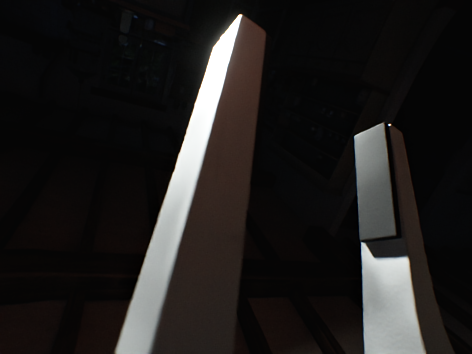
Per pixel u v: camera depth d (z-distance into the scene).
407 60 2.908
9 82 4.807
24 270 1.614
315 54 3.554
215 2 4.929
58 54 5.069
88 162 3.654
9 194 2.559
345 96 3.616
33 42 4.522
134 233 2.610
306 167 3.735
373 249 0.069
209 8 4.942
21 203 2.318
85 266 1.782
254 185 4.789
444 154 6.103
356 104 3.426
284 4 3.535
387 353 0.059
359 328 2.366
